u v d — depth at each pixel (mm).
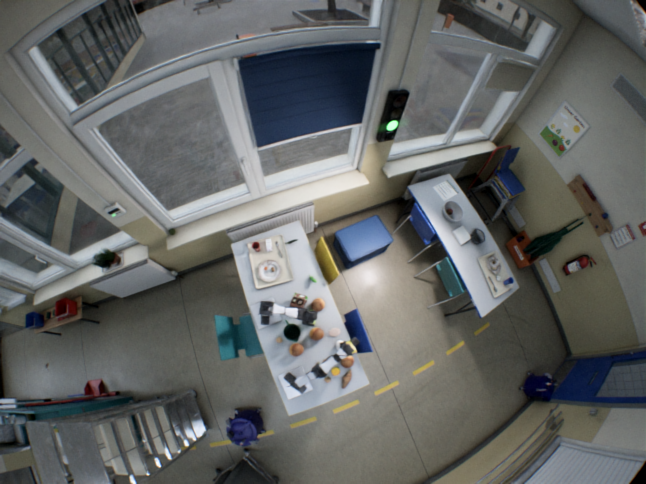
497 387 2078
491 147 2593
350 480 1713
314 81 1260
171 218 1875
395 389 2183
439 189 2424
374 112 1624
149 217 1677
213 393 2139
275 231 2178
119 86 806
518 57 1362
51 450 542
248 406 2099
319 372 1384
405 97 1459
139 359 2229
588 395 1167
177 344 2355
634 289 1100
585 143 1460
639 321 991
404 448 1863
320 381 1627
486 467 1352
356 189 2550
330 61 1162
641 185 902
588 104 1233
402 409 2076
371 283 2718
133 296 2573
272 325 1815
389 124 1679
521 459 1142
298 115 1459
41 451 507
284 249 2095
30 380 1754
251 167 1760
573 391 1424
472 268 2021
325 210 2720
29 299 1610
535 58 1395
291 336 1778
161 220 1802
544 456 973
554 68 1422
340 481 1711
